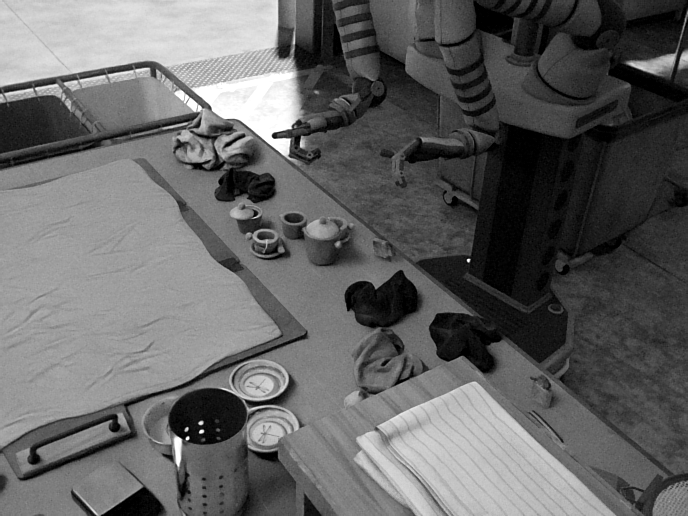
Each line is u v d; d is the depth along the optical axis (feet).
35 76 14.731
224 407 3.652
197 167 6.331
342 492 2.687
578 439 4.187
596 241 9.937
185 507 3.605
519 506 2.554
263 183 6.072
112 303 4.866
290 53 16.308
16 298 4.857
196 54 16.022
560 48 6.099
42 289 4.943
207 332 4.691
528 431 2.958
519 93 6.289
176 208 5.779
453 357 4.570
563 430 4.235
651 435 8.118
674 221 11.629
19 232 5.441
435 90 6.819
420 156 5.752
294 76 15.333
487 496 2.588
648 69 16.652
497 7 5.422
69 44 16.126
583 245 9.774
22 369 4.359
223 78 15.073
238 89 14.699
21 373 4.334
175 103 8.028
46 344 4.534
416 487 2.598
